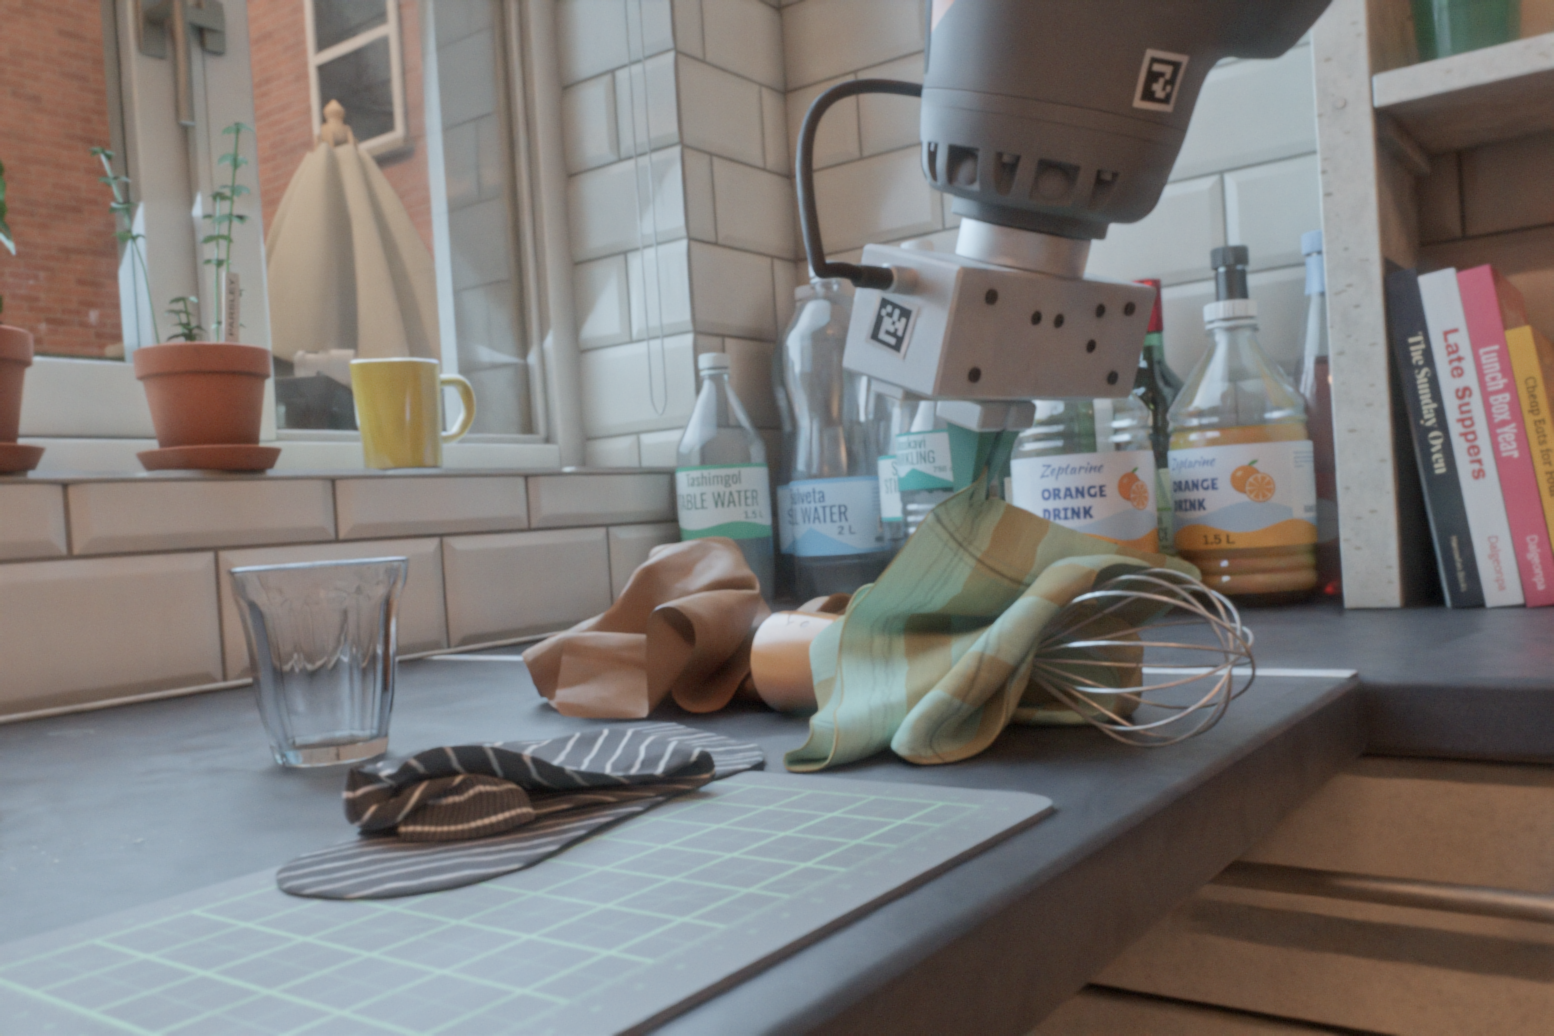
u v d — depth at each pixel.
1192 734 0.476
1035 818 0.386
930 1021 0.283
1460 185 1.102
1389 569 0.946
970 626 0.581
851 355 0.503
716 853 0.363
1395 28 1.069
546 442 1.424
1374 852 0.654
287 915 0.329
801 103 1.492
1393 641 0.760
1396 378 1.005
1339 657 0.706
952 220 1.386
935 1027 0.284
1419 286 0.929
